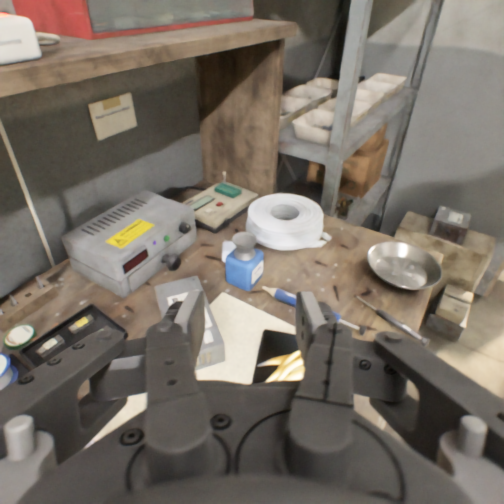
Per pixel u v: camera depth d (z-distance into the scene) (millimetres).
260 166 884
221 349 519
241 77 789
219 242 783
